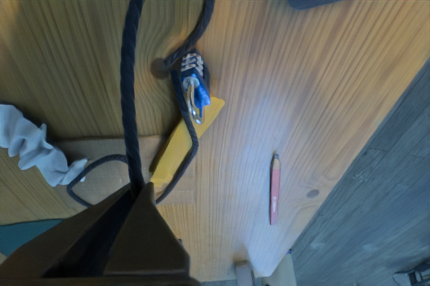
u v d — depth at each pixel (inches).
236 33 6.35
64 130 7.76
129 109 3.63
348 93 9.15
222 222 17.38
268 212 17.22
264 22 6.15
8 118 6.17
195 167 11.83
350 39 6.96
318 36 6.79
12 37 4.14
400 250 144.86
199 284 2.35
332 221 95.34
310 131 10.94
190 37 6.05
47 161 8.56
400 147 60.06
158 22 5.46
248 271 24.85
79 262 2.65
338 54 7.48
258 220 18.02
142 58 6.35
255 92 8.58
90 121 7.85
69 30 4.74
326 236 107.88
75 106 7.05
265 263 26.77
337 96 9.24
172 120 8.97
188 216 15.83
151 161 10.54
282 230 20.17
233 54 7.00
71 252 2.47
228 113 9.27
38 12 3.93
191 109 6.11
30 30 4.23
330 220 94.29
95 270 3.07
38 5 3.78
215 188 13.73
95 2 4.36
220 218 16.83
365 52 7.45
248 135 10.59
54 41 4.82
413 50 7.36
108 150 9.24
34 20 4.06
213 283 144.22
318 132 11.06
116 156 8.27
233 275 28.76
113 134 8.76
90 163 9.56
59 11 4.17
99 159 8.63
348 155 12.88
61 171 9.09
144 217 3.22
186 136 8.92
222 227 18.04
